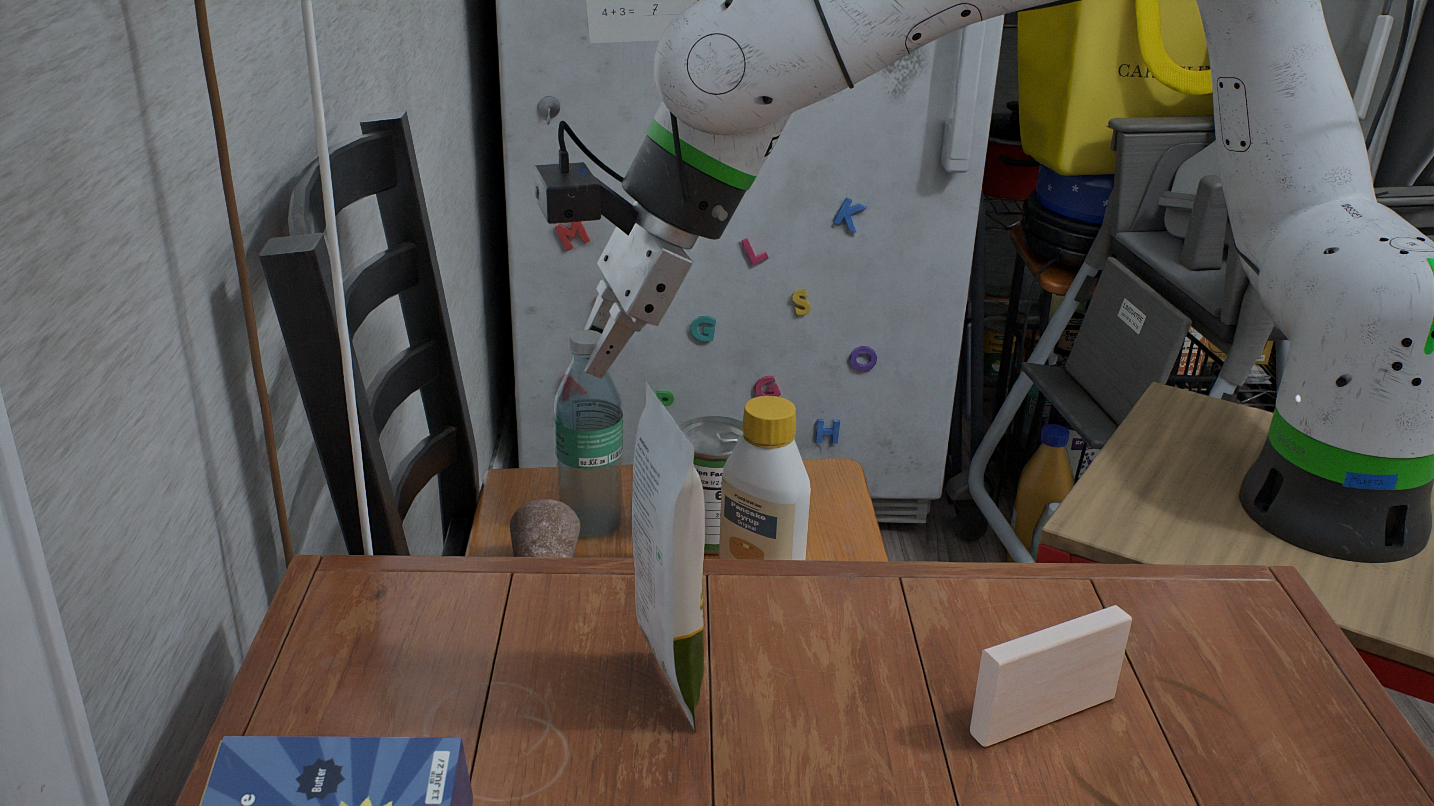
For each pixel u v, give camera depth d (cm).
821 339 212.2
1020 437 241.8
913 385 216.7
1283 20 107.2
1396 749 73.9
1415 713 197.7
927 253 205.5
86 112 69.0
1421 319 97.7
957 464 238.1
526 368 213.4
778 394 216.0
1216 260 187.1
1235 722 75.3
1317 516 107.2
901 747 72.6
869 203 201.3
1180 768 72.0
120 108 73.2
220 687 91.0
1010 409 222.7
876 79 192.2
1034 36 213.2
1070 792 69.9
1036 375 203.2
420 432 161.4
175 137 81.3
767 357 213.5
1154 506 113.7
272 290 86.8
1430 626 99.2
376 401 110.4
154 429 78.7
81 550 69.2
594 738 72.5
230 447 92.3
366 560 87.2
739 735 73.0
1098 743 73.4
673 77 93.4
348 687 75.6
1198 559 106.5
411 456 120.5
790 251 204.8
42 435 64.8
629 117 193.9
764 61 92.1
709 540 121.4
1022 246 232.4
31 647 60.1
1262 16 107.3
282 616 81.4
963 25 93.4
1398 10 172.8
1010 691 71.4
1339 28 179.3
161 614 80.2
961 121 190.5
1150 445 123.6
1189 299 183.1
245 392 95.3
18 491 58.2
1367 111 174.8
